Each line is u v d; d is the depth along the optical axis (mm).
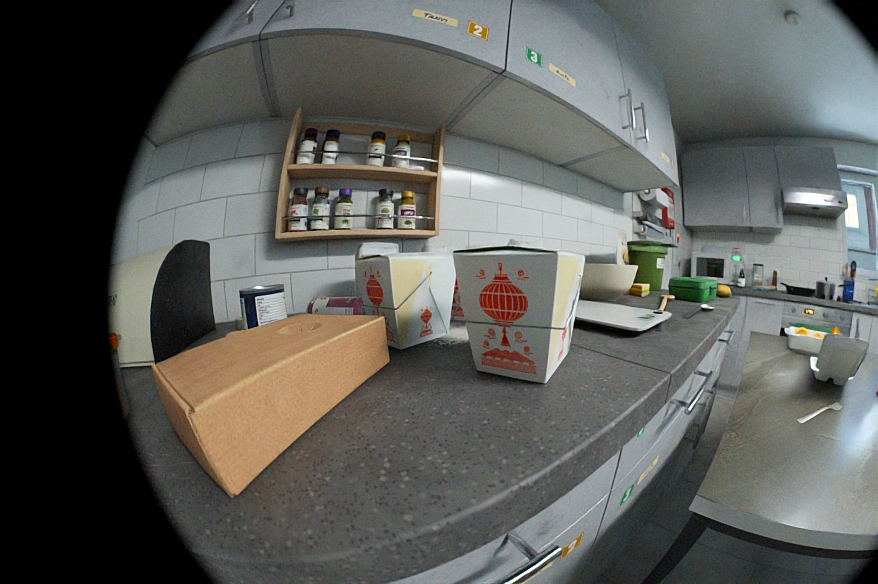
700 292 697
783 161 1174
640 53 746
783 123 1081
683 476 956
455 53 309
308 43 151
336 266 498
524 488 103
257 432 68
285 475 69
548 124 610
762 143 1442
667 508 784
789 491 161
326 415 131
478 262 200
